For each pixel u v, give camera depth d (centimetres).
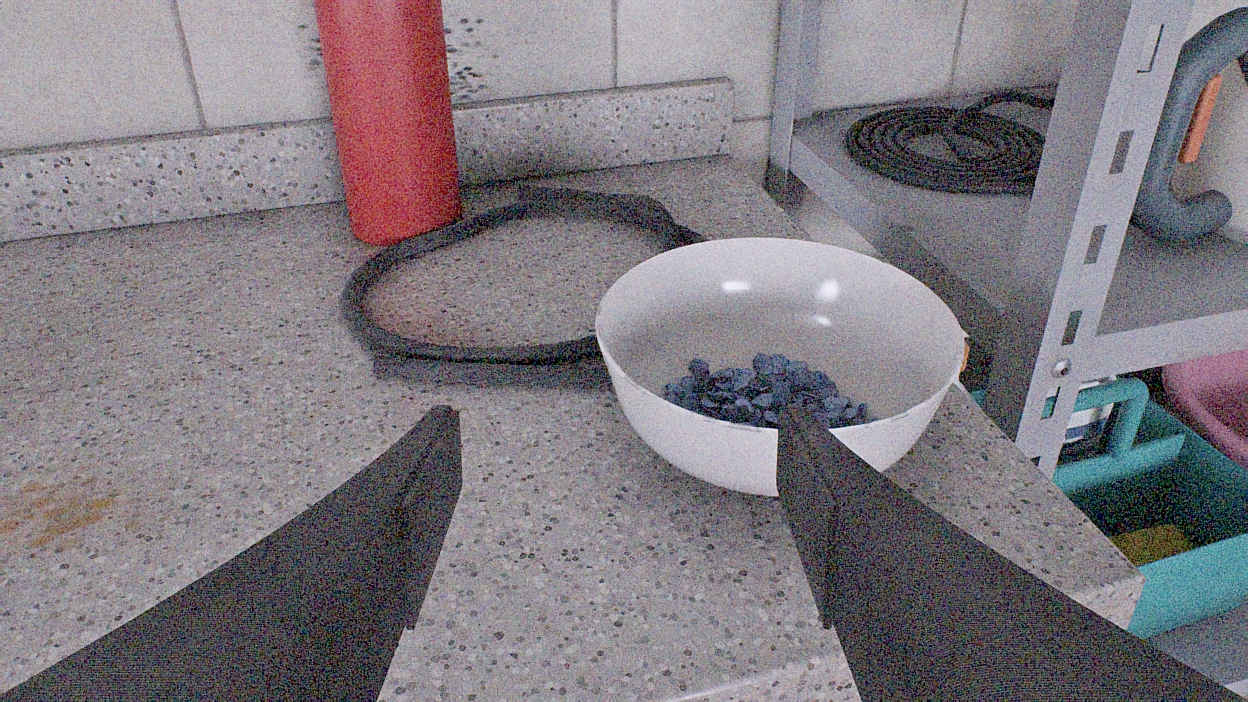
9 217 68.6
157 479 48.7
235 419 52.6
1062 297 52.8
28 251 68.2
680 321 54.3
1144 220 60.7
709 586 42.8
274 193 72.9
